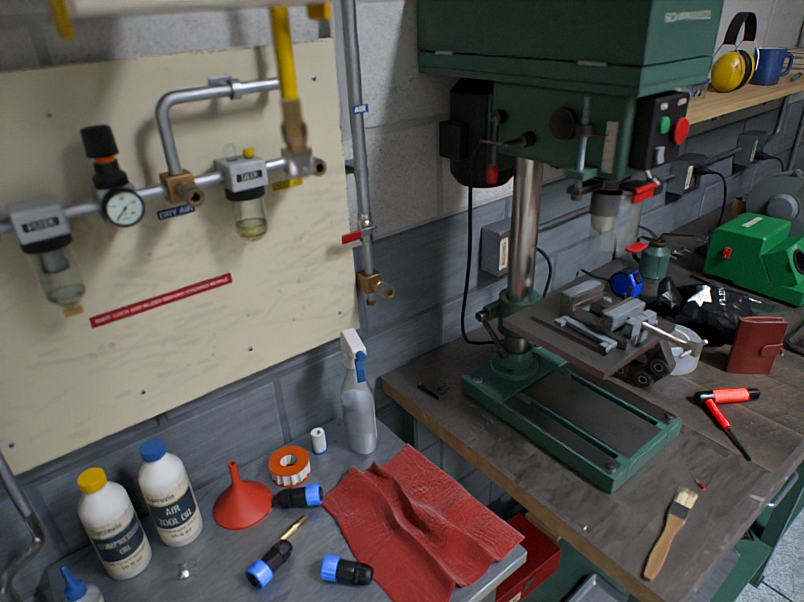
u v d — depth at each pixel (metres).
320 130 0.824
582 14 0.642
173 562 0.827
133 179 0.686
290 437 1.061
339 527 0.873
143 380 0.794
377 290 0.941
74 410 0.746
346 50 0.784
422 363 1.172
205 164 0.736
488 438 0.966
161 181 0.674
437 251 1.124
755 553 1.513
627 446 0.884
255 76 0.733
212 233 0.778
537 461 0.914
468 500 0.903
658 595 0.700
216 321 0.833
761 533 1.568
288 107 0.441
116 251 0.705
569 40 0.667
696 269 1.505
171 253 0.751
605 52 0.635
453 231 1.132
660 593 0.702
